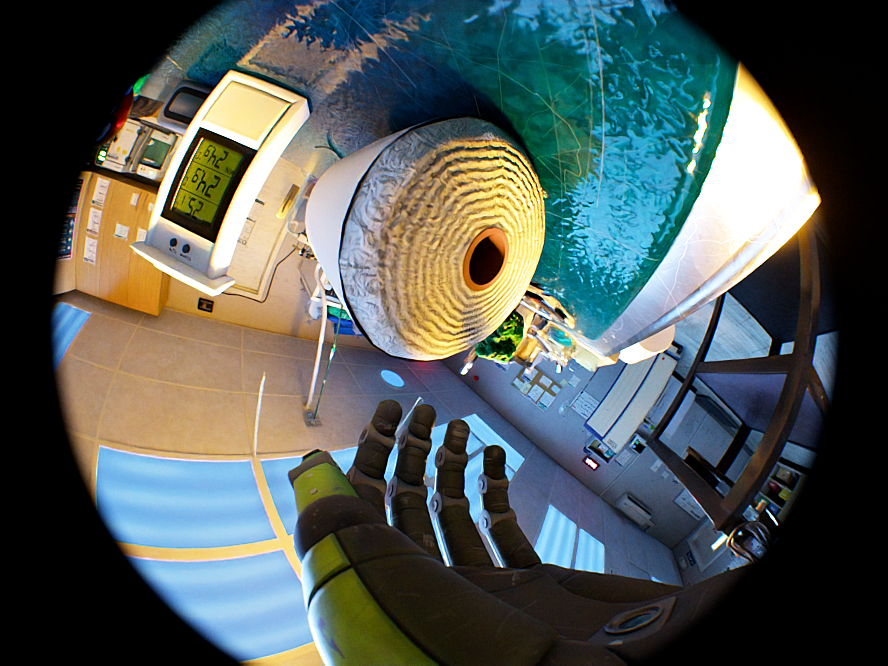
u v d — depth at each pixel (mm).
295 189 1636
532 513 1794
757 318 307
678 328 1372
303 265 1960
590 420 2136
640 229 51
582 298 159
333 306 1851
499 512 76
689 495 1462
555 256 124
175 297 1082
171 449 449
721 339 837
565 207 72
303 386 1855
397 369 3485
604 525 1827
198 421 755
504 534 63
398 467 92
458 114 53
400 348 62
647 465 2267
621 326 222
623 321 204
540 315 526
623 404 1894
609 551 1297
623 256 72
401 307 52
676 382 2077
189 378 897
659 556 1041
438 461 103
